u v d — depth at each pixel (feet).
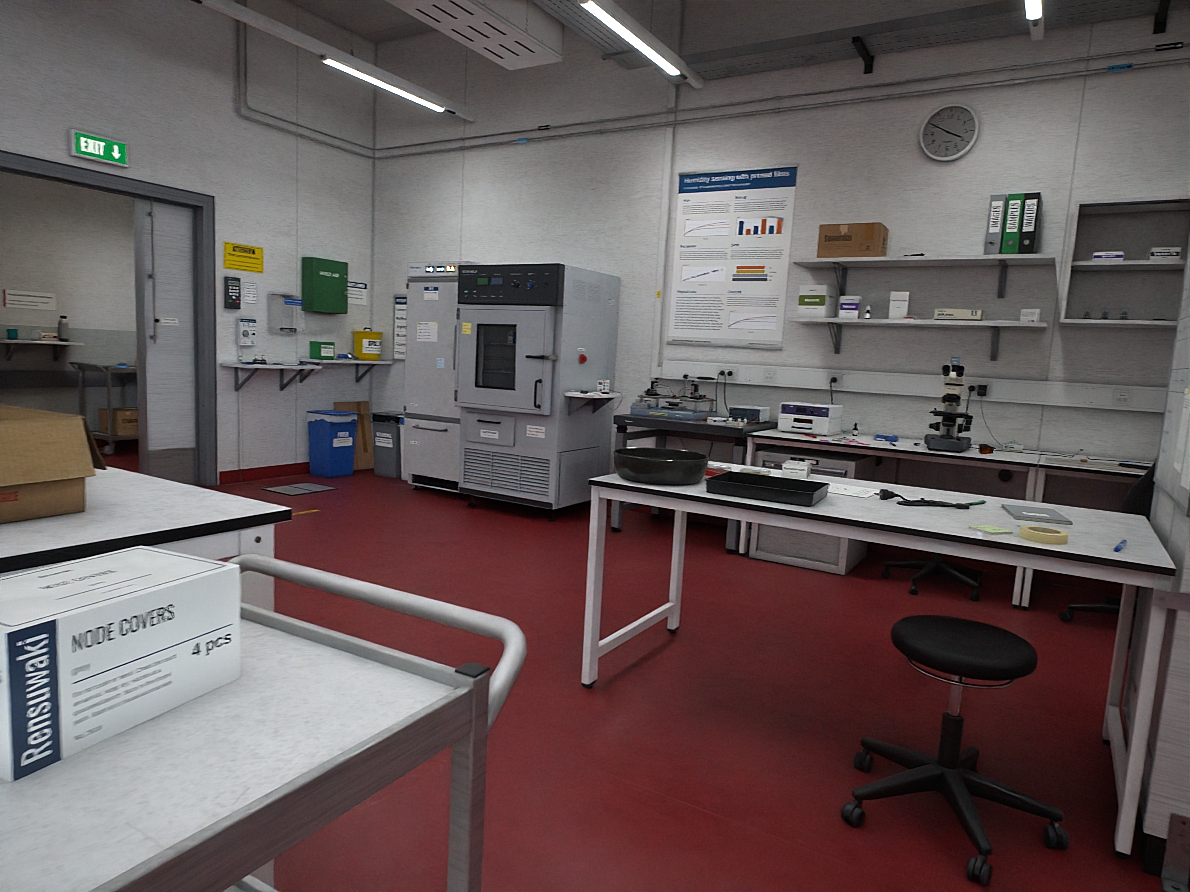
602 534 8.696
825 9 15.831
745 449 15.248
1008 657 6.080
